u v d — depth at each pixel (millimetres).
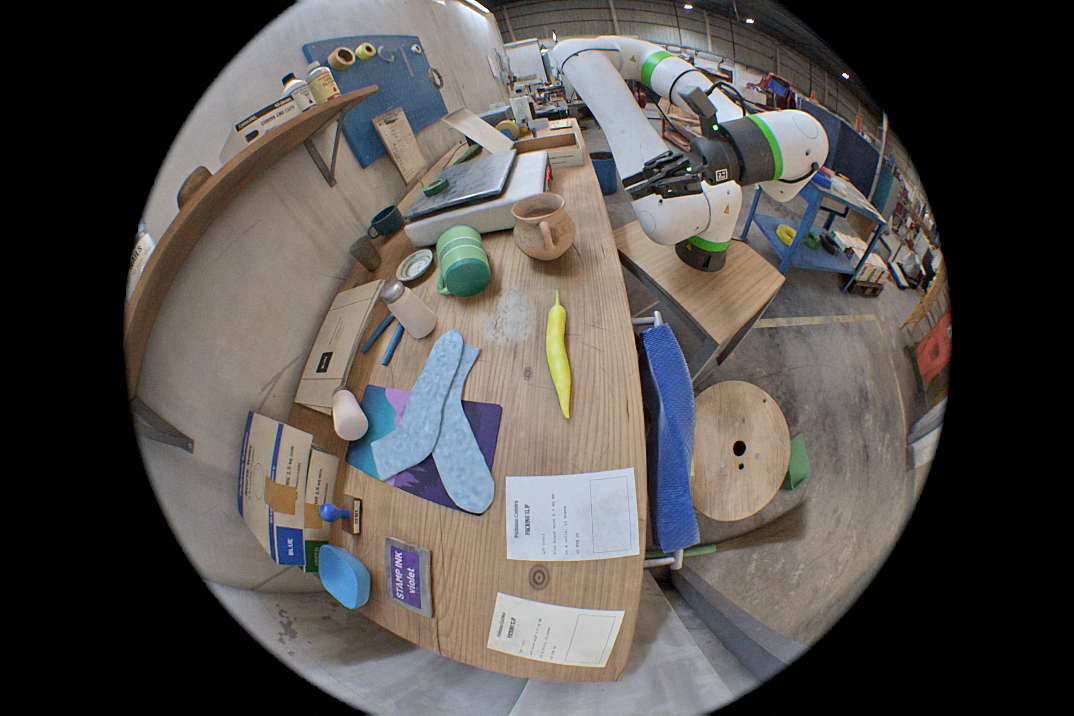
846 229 1285
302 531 192
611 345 336
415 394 335
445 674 139
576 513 235
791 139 134
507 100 2346
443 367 354
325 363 428
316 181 447
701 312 511
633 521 216
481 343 382
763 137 159
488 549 227
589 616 159
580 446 277
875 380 600
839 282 1053
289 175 348
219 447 179
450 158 1049
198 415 142
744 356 1066
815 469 623
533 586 194
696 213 385
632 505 227
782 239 1086
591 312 370
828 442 651
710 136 209
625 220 1803
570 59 289
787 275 1230
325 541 228
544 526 233
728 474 587
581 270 419
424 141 939
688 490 254
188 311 135
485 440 299
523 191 450
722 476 590
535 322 382
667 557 225
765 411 644
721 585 523
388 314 473
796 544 458
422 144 929
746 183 224
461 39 1005
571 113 3530
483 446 295
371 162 629
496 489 267
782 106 3964
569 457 272
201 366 171
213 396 195
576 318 370
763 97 1718
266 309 359
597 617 156
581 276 412
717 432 669
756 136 164
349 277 620
